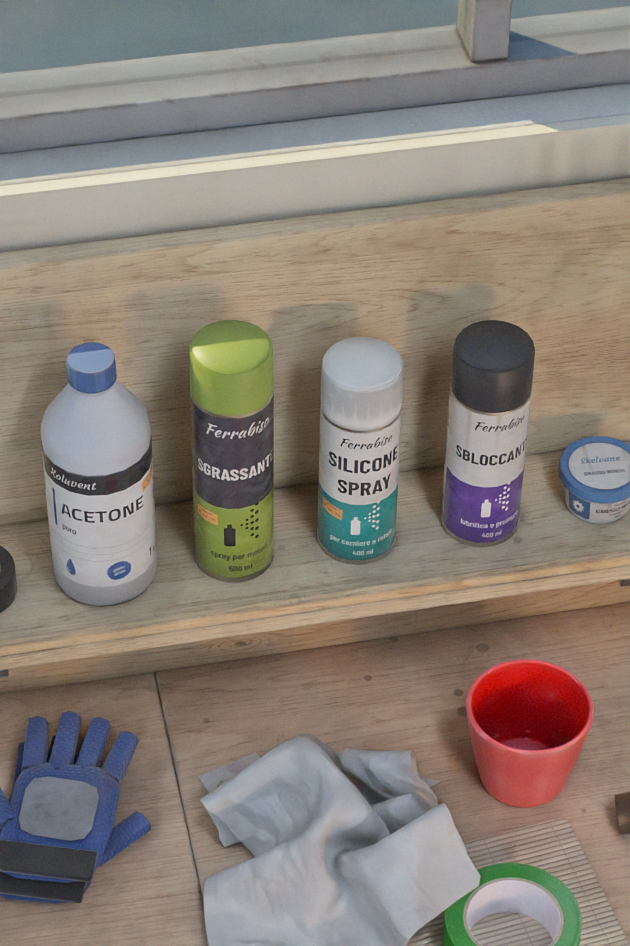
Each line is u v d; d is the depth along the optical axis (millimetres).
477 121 1972
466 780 2200
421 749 2224
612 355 2119
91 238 1941
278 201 1954
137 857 2133
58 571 2039
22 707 2249
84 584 2024
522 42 1989
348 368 1959
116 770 2148
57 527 1995
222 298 1982
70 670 2256
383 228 1966
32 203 1905
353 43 1984
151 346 2002
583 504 2105
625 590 2342
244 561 2051
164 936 2076
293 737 2231
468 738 2234
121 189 1913
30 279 1927
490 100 1992
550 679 2177
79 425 1916
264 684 2274
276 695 2265
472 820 2169
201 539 2049
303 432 2106
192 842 2147
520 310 2060
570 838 2152
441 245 1992
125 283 1950
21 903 2097
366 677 2283
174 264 1947
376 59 1969
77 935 2076
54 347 1981
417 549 2097
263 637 2280
